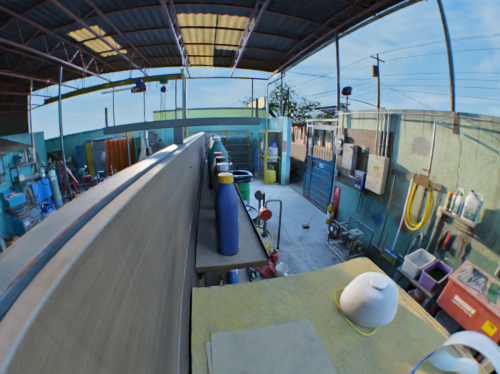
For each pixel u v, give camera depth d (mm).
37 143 5147
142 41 3981
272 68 6925
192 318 288
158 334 135
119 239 106
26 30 1371
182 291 285
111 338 67
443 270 1285
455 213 1236
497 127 768
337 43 2835
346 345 225
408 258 1567
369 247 2670
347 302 291
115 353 65
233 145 7753
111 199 127
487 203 949
